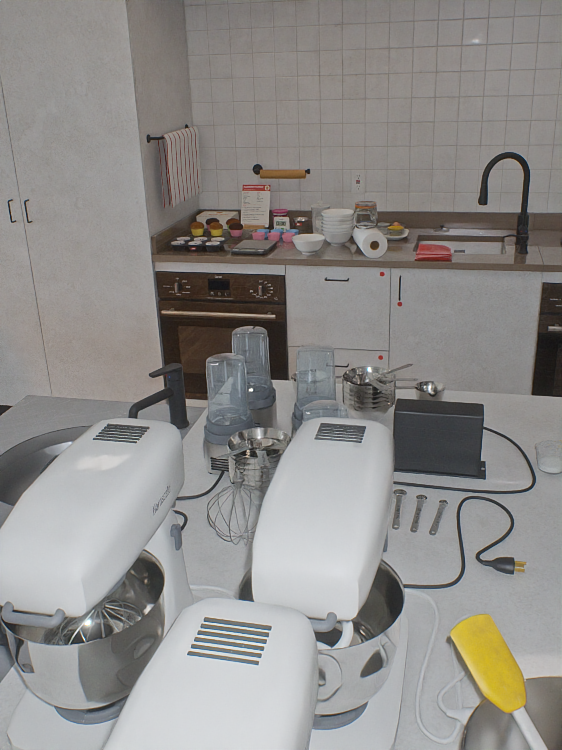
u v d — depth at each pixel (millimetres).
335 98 3653
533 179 3592
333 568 776
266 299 3417
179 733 555
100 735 912
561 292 3115
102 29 3116
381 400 1672
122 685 887
